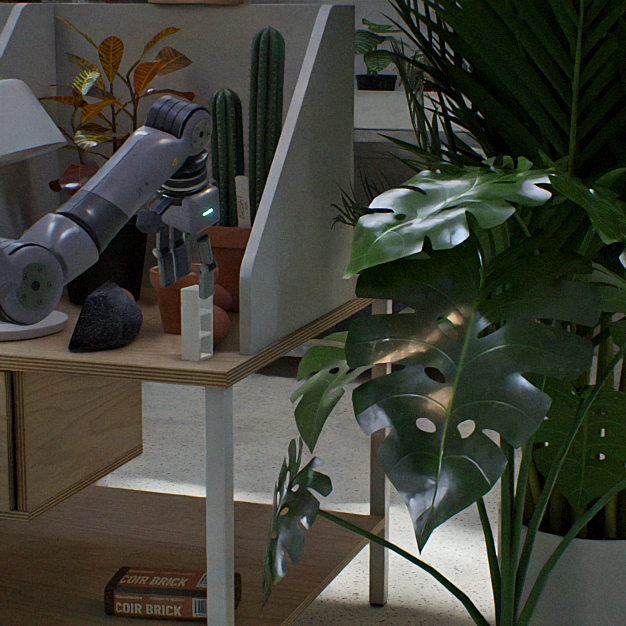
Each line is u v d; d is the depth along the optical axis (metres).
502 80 2.277
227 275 2.504
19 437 2.269
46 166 2.708
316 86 2.397
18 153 2.353
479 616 2.114
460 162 2.380
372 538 2.052
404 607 2.962
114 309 2.237
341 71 2.505
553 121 2.390
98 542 2.776
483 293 1.909
